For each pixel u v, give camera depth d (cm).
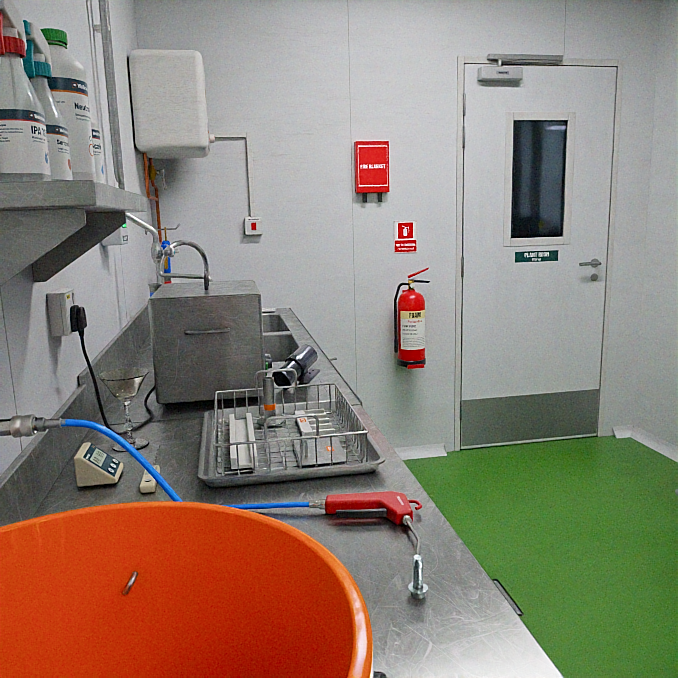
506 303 341.7
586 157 334.2
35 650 36.8
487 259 334.9
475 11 309.2
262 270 314.2
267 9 291.7
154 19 283.8
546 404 357.8
